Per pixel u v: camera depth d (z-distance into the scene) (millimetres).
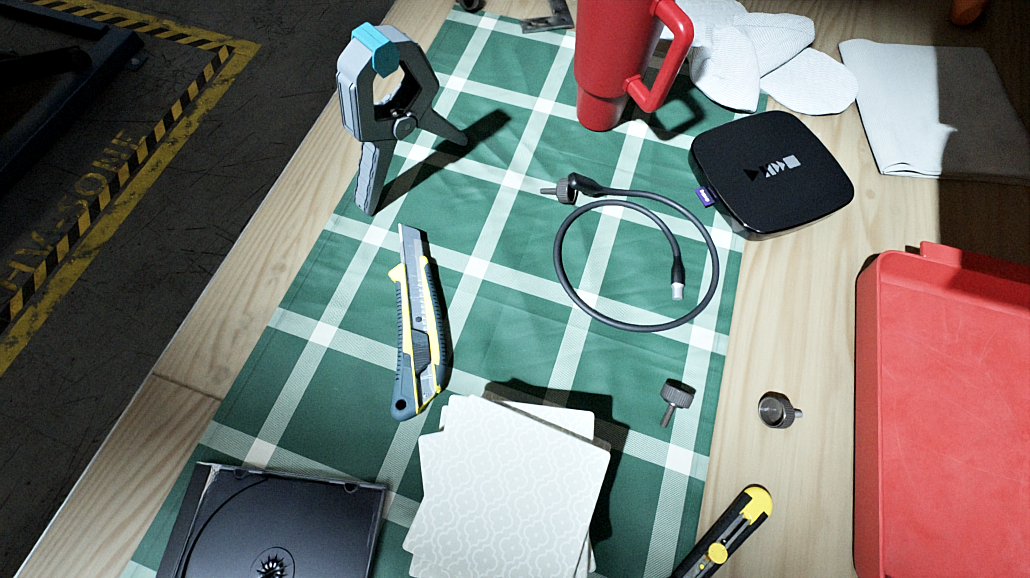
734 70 471
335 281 408
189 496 330
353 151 467
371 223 431
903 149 440
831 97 485
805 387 368
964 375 367
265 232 430
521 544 276
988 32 527
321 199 444
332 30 1841
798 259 414
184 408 366
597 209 435
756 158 430
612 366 375
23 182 1557
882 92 472
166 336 1334
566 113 483
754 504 327
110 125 1654
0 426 1237
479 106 488
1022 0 548
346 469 345
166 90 1719
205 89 1719
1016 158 446
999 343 377
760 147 435
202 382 374
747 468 344
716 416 360
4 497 1166
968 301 391
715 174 423
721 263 411
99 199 1525
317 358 380
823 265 411
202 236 1466
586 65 396
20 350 1320
